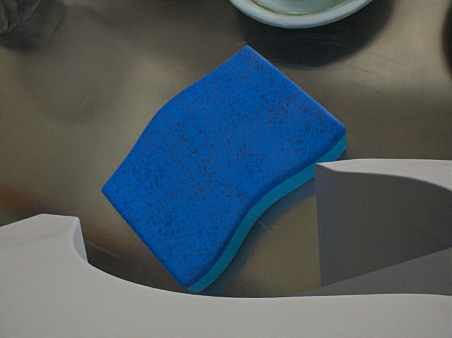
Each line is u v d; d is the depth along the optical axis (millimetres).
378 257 91
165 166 234
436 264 52
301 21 242
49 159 285
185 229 222
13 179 288
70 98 294
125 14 301
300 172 223
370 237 92
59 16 315
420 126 235
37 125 295
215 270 227
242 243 242
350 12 238
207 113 236
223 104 236
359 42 256
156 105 277
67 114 291
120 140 277
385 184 85
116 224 262
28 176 286
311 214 237
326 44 260
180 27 288
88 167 277
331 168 104
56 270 60
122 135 277
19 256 68
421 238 79
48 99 298
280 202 243
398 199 83
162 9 295
